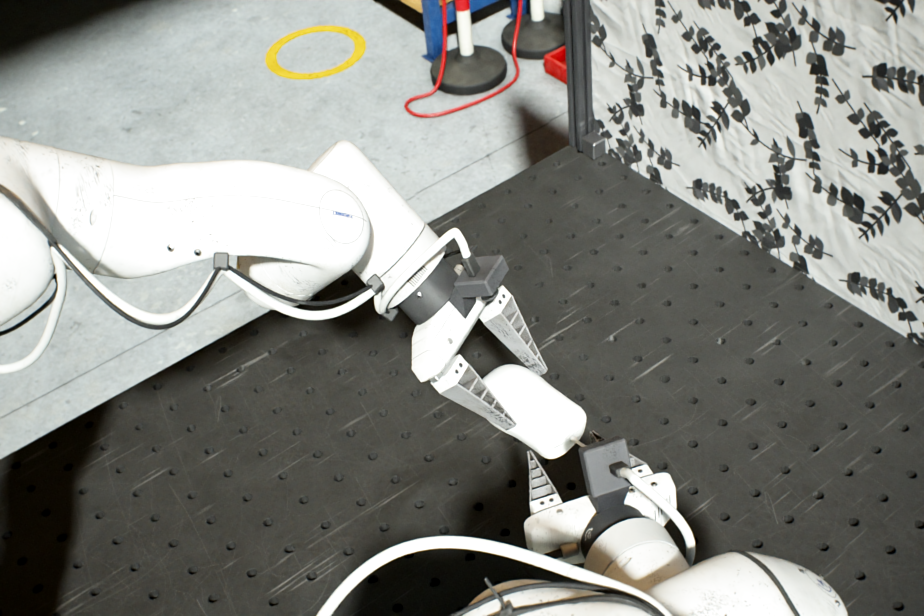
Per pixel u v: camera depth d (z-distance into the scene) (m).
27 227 0.856
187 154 3.533
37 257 0.864
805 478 1.473
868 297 1.659
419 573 1.426
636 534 0.953
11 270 0.856
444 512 1.489
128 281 3.123
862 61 1.499
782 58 1.605
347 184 1.077
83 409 2.790
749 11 1.618
